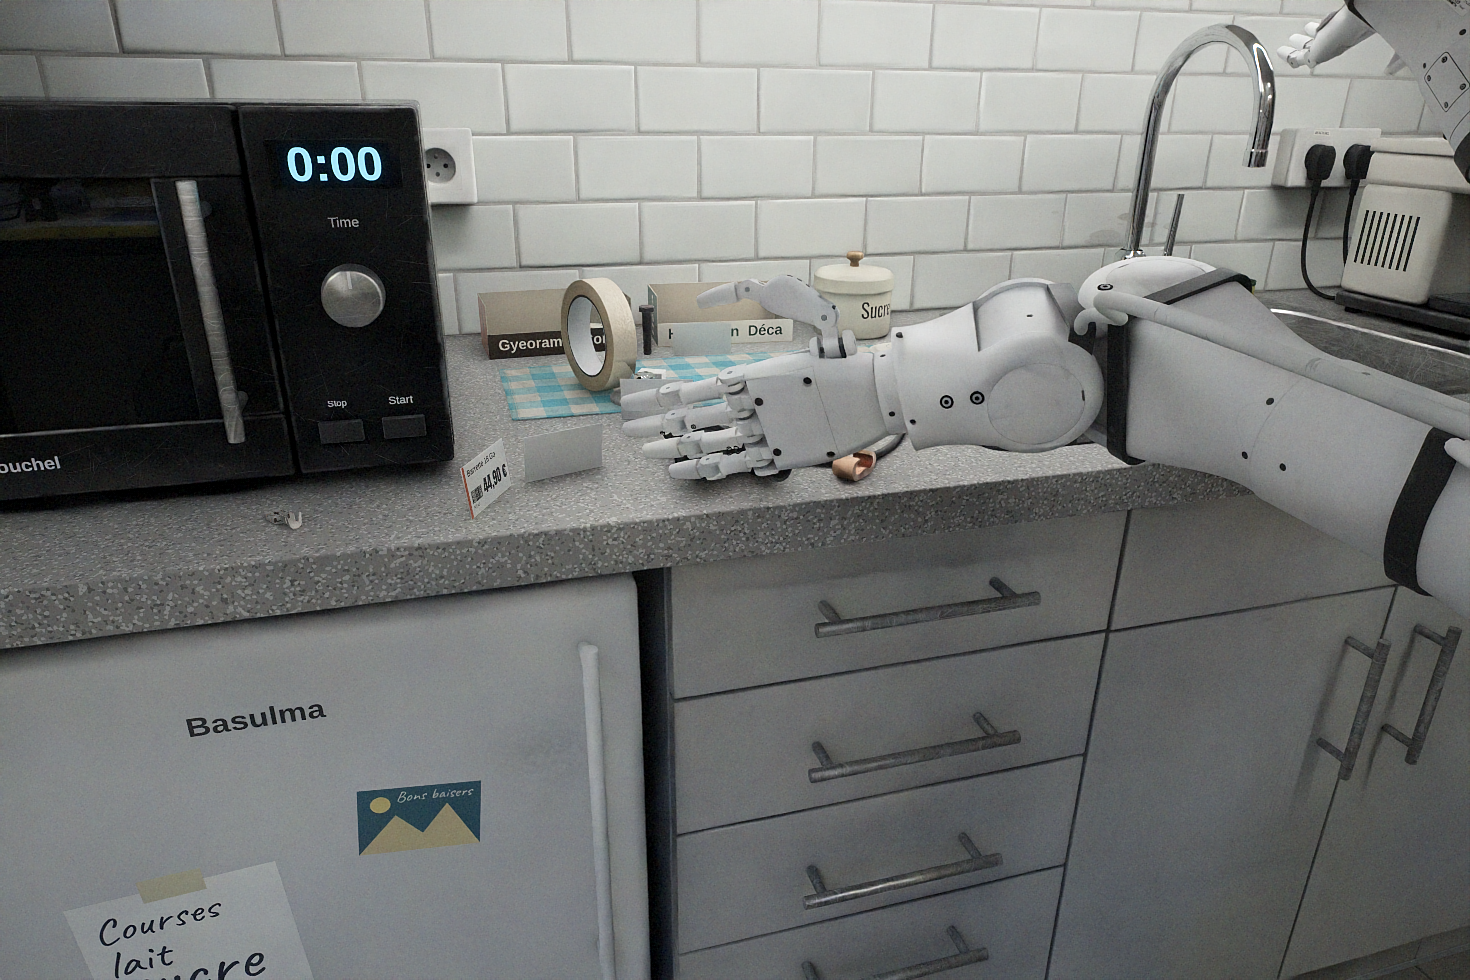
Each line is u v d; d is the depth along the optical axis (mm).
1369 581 994
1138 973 1133
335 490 732
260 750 692
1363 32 855
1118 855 1042
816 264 1292
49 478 673
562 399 949
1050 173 1340
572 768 775
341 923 767
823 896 879
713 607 778
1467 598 404
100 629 607
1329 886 1180
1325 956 1237
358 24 1043
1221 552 918
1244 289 535
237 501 710
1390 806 1154
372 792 730
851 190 1268
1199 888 1106
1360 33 856
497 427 872
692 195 1212
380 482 747
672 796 851
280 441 708
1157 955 1131
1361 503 436
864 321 1187
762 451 650
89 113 603
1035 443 573
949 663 872
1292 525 932
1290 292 1520
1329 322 1320
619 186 1182
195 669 657
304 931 760
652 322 1184
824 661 831
